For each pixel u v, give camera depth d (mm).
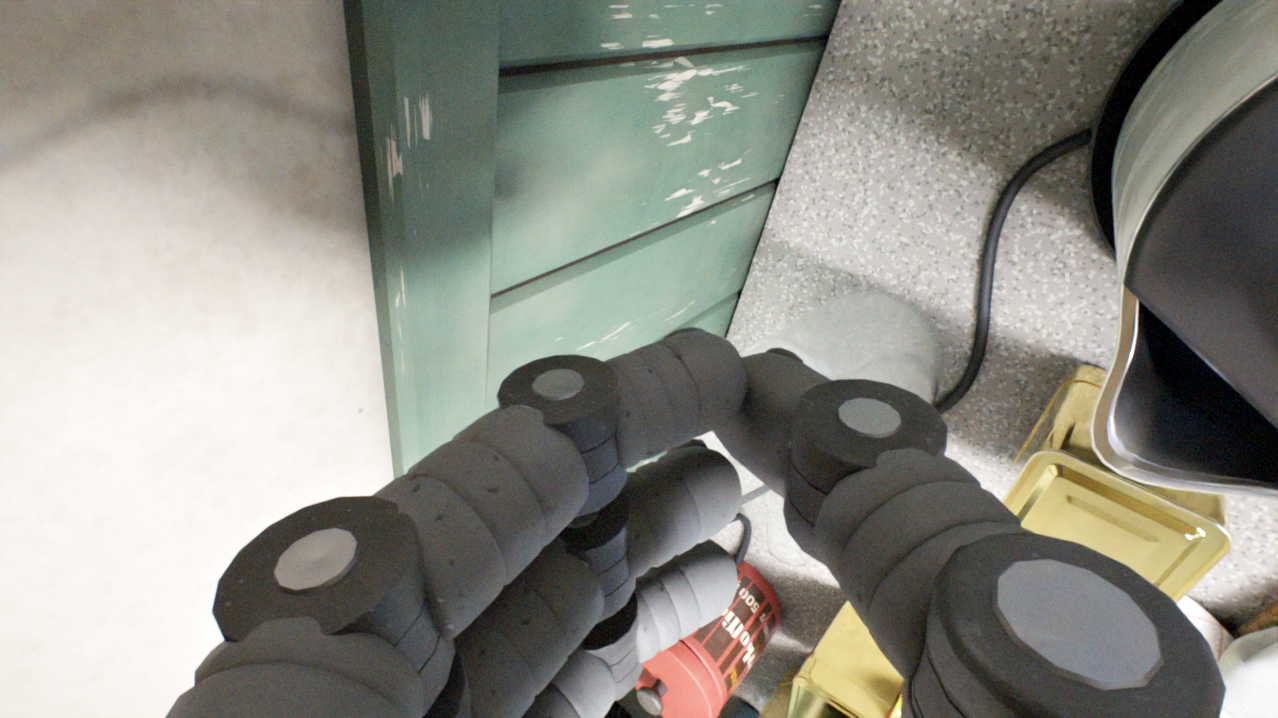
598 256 324
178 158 152
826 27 376
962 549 65
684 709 561
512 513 67
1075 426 309
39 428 159
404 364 233
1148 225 148
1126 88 289
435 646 62
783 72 364
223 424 200
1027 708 52
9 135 127
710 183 367
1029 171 336
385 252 202
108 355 163
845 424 85
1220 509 270
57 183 136
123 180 145
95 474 177
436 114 184
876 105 379
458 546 62
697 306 450
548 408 77
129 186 147
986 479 430
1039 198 344
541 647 79
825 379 98
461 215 212
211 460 204
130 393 172
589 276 320
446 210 206
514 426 73
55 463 167
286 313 197
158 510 199
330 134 177
